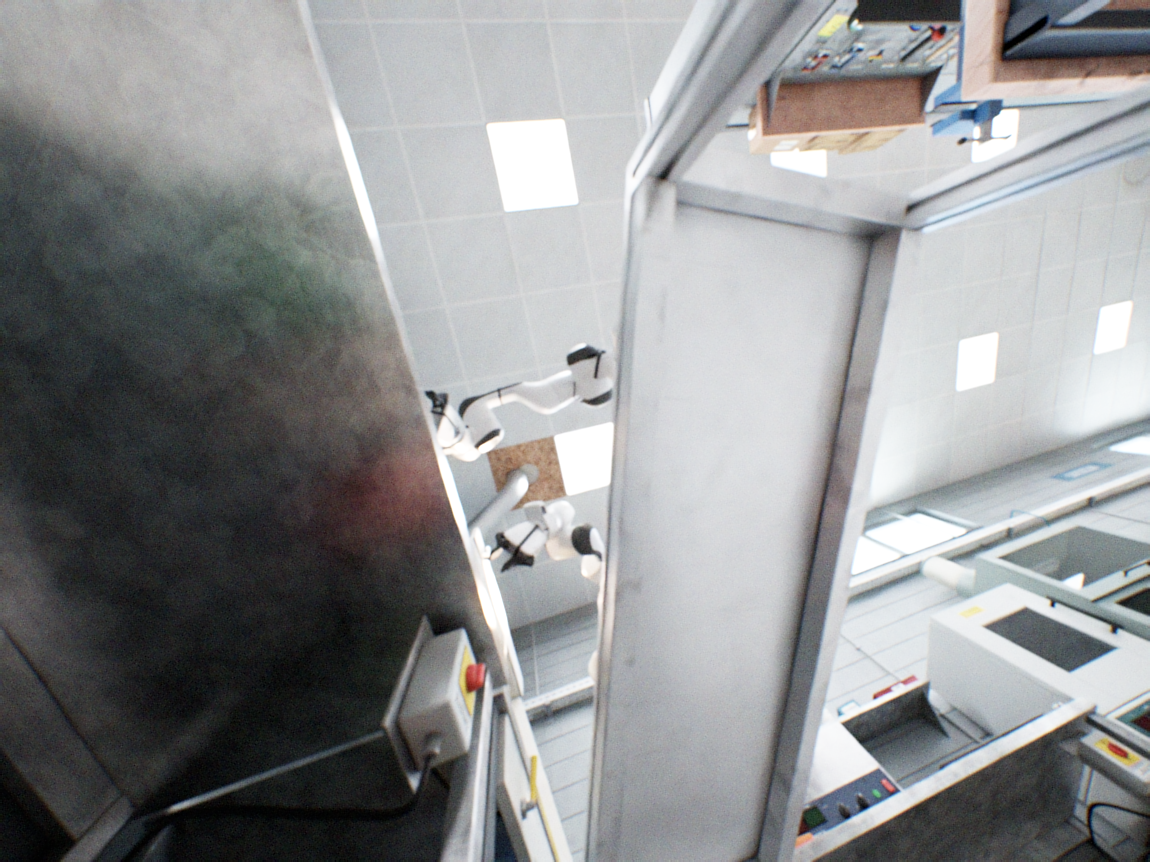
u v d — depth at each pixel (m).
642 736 0.493
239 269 0.422
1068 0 0.541
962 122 0.771
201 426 0.443
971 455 3.928
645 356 0.346
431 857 0.684
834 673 2.098
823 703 0.513
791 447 0.457
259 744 0.538
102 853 0.510
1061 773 1.247
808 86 1.533
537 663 2.595
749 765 0.559
